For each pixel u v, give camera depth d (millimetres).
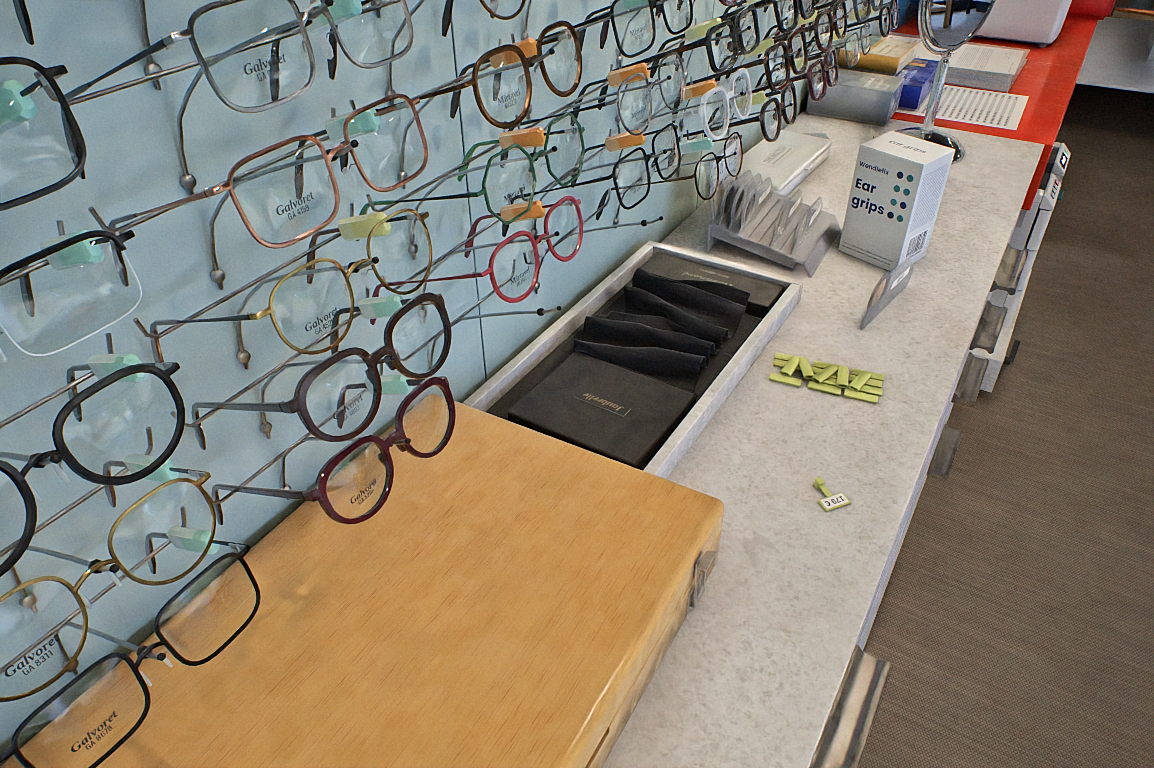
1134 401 2086
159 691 527
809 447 814
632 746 569
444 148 694
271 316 413
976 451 1941
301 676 535
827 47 1104
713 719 585
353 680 532
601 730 524
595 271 1020
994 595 1609
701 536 630
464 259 769
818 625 647
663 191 1128
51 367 457
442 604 579
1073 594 1610
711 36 779
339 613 574
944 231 1180
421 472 687
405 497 664
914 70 1621
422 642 555
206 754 493
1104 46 3787
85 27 419
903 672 1475
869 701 641
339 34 388
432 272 699
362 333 675
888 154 1022
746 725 581
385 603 581
